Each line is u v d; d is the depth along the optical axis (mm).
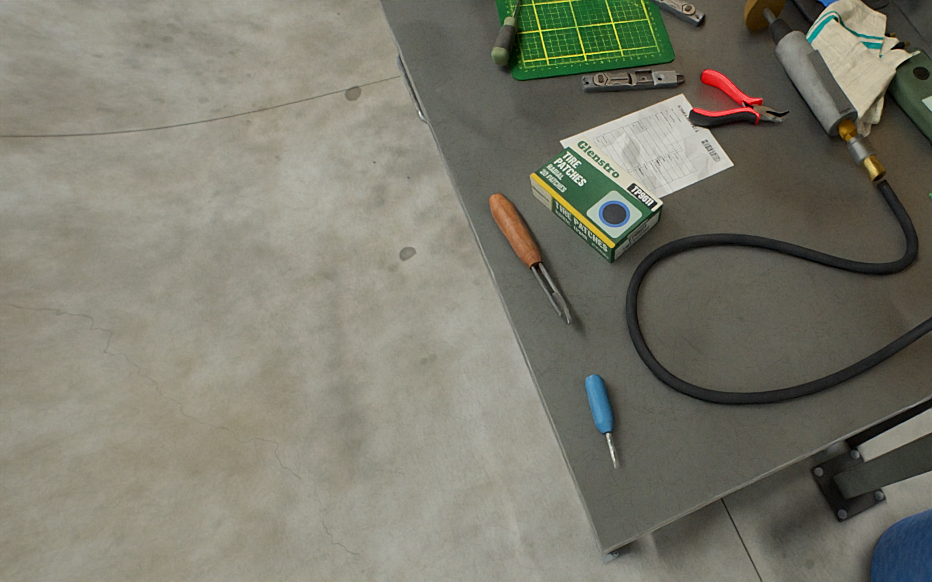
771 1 791
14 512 1334
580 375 611
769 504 1446
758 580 1377
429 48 767
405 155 1759
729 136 751
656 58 789
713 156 736
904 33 848
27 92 1722
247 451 1399
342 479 1391
